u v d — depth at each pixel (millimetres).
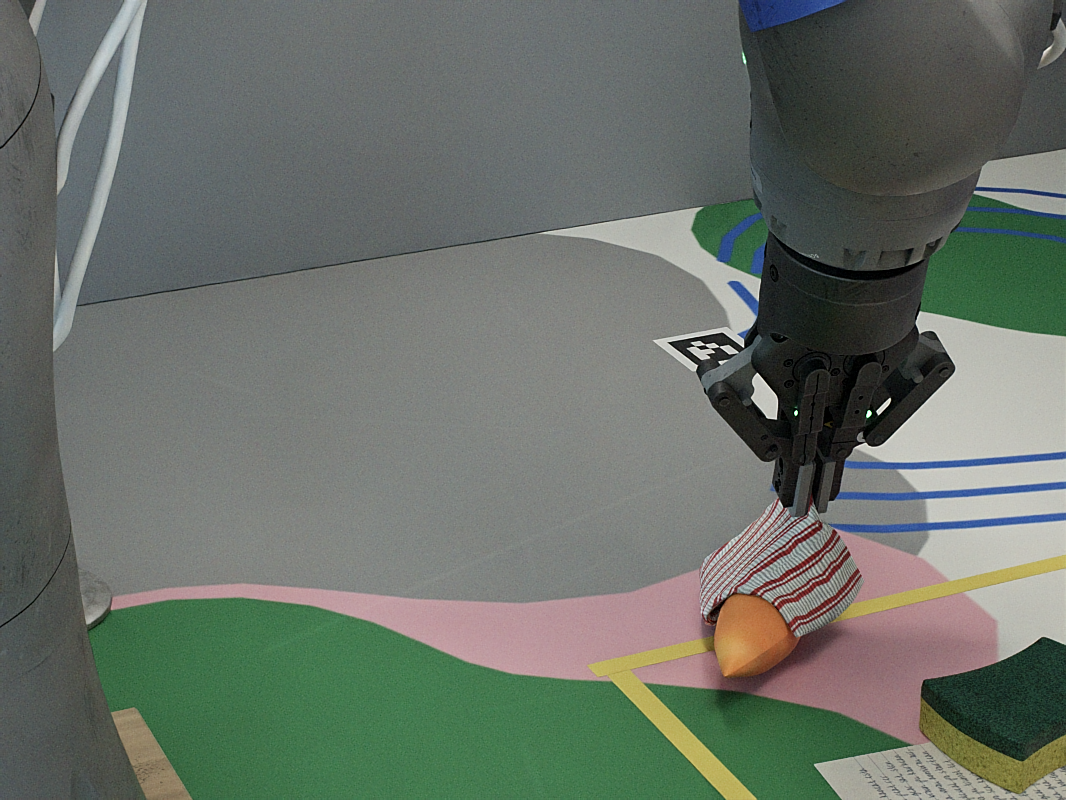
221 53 1699
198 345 1665
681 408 1579
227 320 1703
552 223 1856
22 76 861
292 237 1773
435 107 1781
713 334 1685
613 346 1666
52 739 968
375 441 1534
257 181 1745
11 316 863
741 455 1519
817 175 1109
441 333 1685
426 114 1780
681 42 1845
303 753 1220
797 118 1041
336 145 1760
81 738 987
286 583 1373
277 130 1737
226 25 1694
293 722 1245
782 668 1294
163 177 1715
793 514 1288
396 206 1798
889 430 1262
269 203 1755
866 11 998
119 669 1290
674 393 1599
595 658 1302
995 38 1016
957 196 1126
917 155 1043
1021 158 2009
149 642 1315
